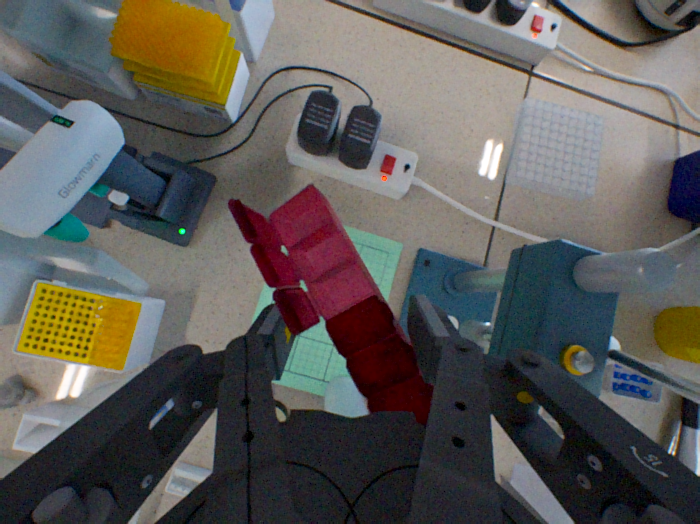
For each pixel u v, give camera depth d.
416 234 0.381
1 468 0.302
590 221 0.407
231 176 0.364
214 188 0.361
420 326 0.106
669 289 0.410
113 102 0.358
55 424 0.300
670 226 0.419
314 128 0.313
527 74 0.417
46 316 0.313
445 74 0.404
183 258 0.351
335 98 0.318
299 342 0.353
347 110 0.386
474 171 0.396
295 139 0.345
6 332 0.326
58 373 0.328
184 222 0.339
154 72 0.310
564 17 0.430
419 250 0.365
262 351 0.082
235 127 0.370
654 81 0.436
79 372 0.330
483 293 0.367
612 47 0.434
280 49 0.384
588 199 0.410
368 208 0.378
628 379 0.384
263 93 0.377
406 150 0.358
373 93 0.392
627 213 0.414
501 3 0.376
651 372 0.156
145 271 0.346
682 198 0.400
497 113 0.407
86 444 0.054
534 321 0.182
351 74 0.391
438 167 0.392
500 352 0.205
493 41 0.401
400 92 0.395
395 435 0.056
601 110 0.423
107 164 0.231
